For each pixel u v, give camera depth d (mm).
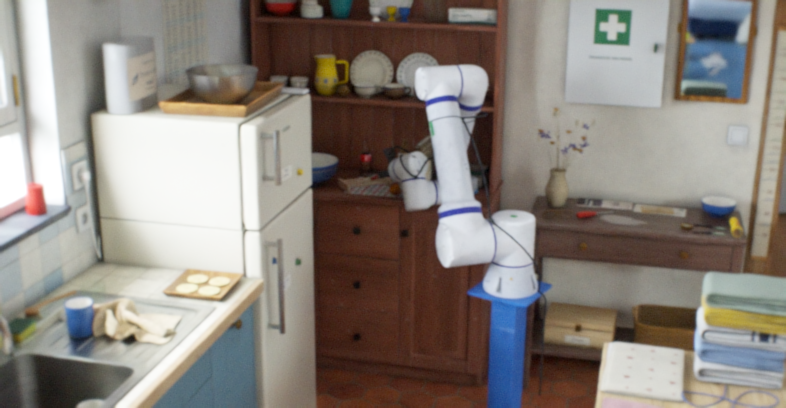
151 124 3247
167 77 3870
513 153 4582
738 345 2876
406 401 4385
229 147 3205
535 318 4727
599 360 4374
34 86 3129
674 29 4246
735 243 4049
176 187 3295
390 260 4407
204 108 3255
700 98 4289
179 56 3954
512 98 4506
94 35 3328
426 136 4355
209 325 2964
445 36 4465
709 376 2927
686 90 4291
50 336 2886
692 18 4195
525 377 4484
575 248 4238
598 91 4246
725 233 4119
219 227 3302
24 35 3083
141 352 2793
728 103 4285
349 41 4578
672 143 4395
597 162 4501
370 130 4684
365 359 4589
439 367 4511
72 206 3267
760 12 4142
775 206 4360
